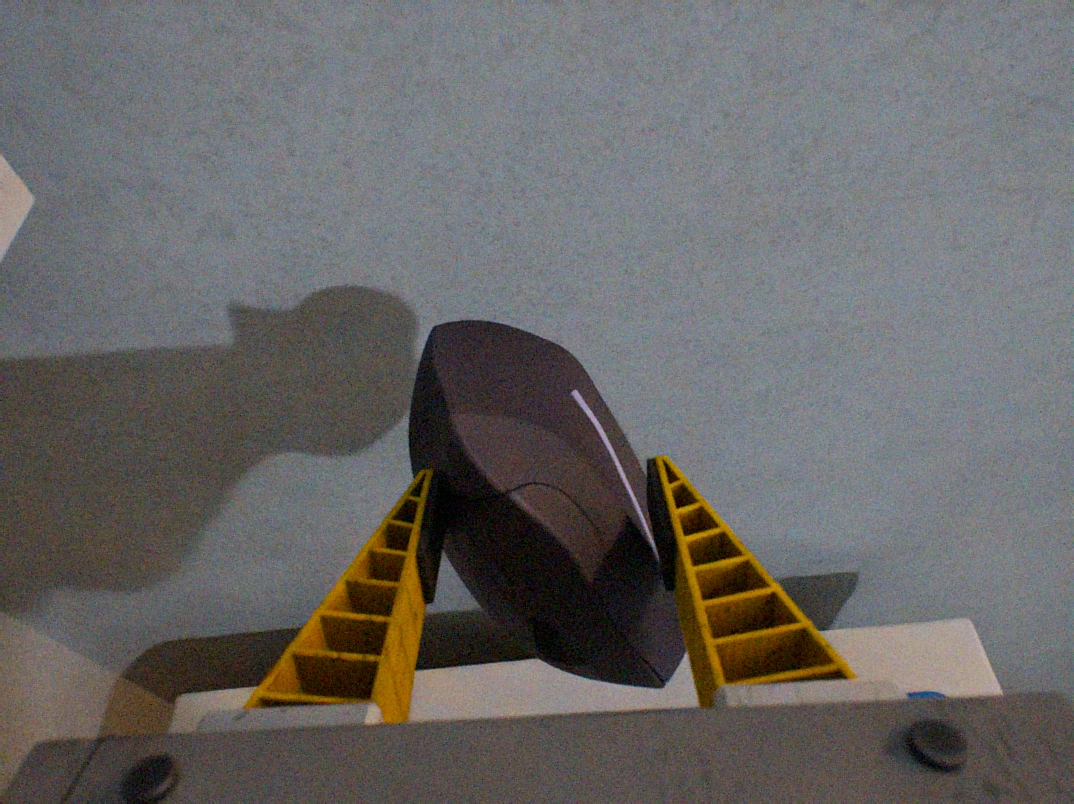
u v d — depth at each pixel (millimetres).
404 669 138
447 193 277
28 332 321
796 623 128
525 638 191
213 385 357
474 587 191
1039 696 90
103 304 311
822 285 330
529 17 228
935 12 235
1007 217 305
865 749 85
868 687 112
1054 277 336
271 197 274
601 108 254
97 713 636
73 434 381
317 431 392
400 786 85
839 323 351
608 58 240
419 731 91
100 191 267
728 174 279
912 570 597
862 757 84
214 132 251
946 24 238
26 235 280
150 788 85
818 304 339
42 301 307
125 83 236
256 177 267
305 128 252
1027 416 426
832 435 429
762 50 241
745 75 248
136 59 230
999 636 749
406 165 267
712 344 357
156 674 675
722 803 81
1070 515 535
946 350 373
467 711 500
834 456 448
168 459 404
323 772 87
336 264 301
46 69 231
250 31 226
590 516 161
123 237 284
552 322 337
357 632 139
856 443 438
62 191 266
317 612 139
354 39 230
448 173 270
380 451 411
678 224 297
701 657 130
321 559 512
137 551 485
